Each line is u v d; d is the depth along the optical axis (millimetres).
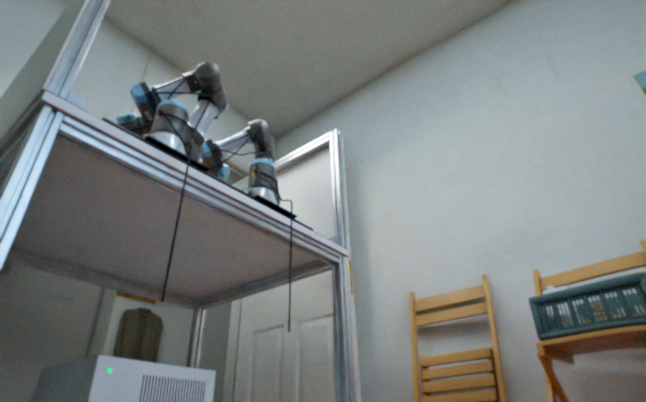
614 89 1859
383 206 2484
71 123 817
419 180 2386
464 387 1670
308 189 1813
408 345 2030
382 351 2109
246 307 2570
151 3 2439
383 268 2305
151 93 1169
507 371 1697
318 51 2790
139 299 4340
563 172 1869
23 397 1572
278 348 2280
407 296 2139
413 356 1884
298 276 1568
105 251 1411
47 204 1122
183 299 1864
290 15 2546
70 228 1253
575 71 2019
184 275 1635
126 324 4086
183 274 1625
